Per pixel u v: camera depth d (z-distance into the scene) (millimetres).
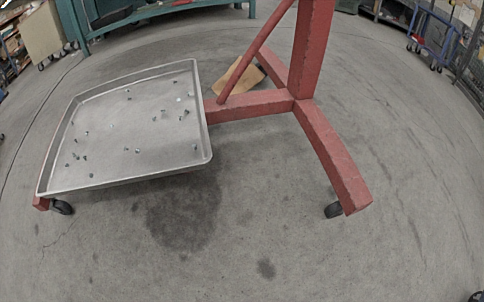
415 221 434
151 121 467
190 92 532
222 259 425
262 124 677
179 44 1147
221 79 776
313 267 403
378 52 1266
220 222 481
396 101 813
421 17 2057
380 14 2296
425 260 345
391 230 433
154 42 1232
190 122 460
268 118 695
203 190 534
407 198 488
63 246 393
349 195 359
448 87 1168
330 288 364
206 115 505
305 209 497
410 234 412
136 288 363
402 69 1125
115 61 1101
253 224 478
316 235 452
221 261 422
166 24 1546
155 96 530
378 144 628
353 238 437
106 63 1108
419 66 1308
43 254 354
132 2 1462
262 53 706
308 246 437
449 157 584
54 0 948
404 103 812
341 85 848
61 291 299
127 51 1189
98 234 438
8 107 1105
